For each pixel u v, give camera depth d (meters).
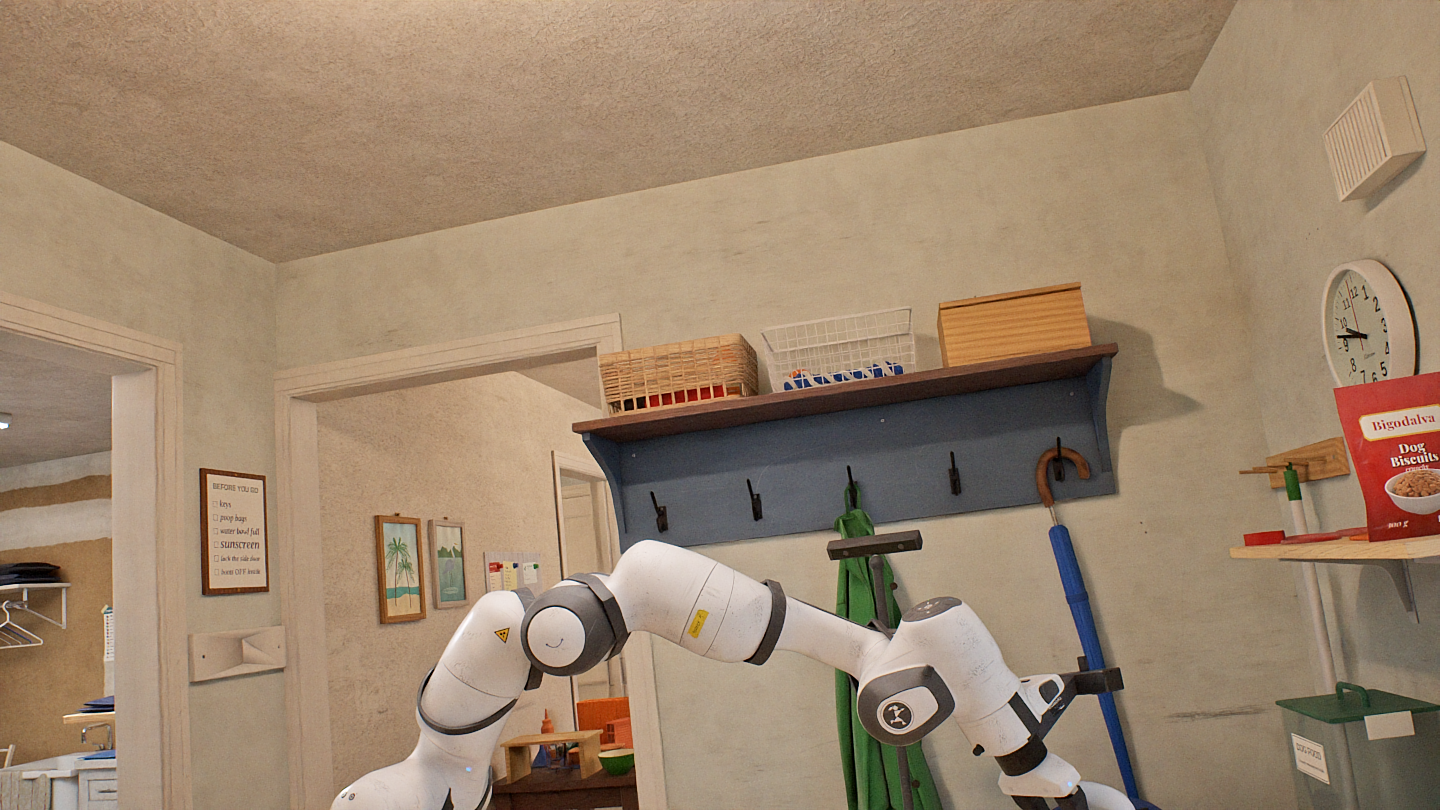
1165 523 2.143
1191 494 2.141
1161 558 2.133
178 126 1.926
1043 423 2.212
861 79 2.077
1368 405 1.193
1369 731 1.411
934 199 2.369
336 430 2.927
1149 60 2.119
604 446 2.306
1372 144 1.379
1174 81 2.232
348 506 2.930
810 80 2.058
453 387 3.747
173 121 1.905
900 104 2.213
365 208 2.441
